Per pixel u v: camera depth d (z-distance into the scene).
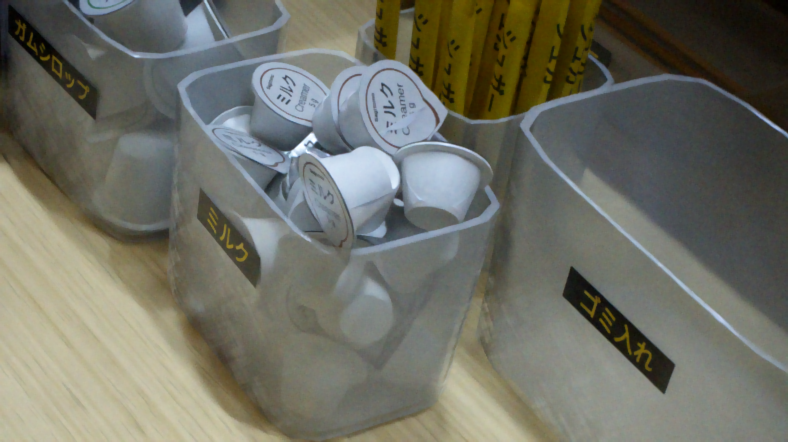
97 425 0.597
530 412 0.627
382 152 0.564
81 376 0.614
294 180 0.594
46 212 0.680
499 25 0.644
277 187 0.600
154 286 0.655
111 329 0.634
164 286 0.655
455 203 0.554
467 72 0.615
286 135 0.609
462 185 0.556
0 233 0.667
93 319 0.637
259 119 0.610
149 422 0.601
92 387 0.610
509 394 0.633
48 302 0.641
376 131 0.564
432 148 0.555
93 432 0.594
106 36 0.656
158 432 0.597
